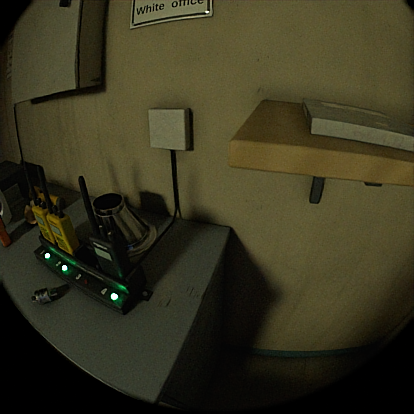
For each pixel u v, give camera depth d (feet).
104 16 1.376
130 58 1.477
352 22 1.004
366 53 1.056
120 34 1.420
